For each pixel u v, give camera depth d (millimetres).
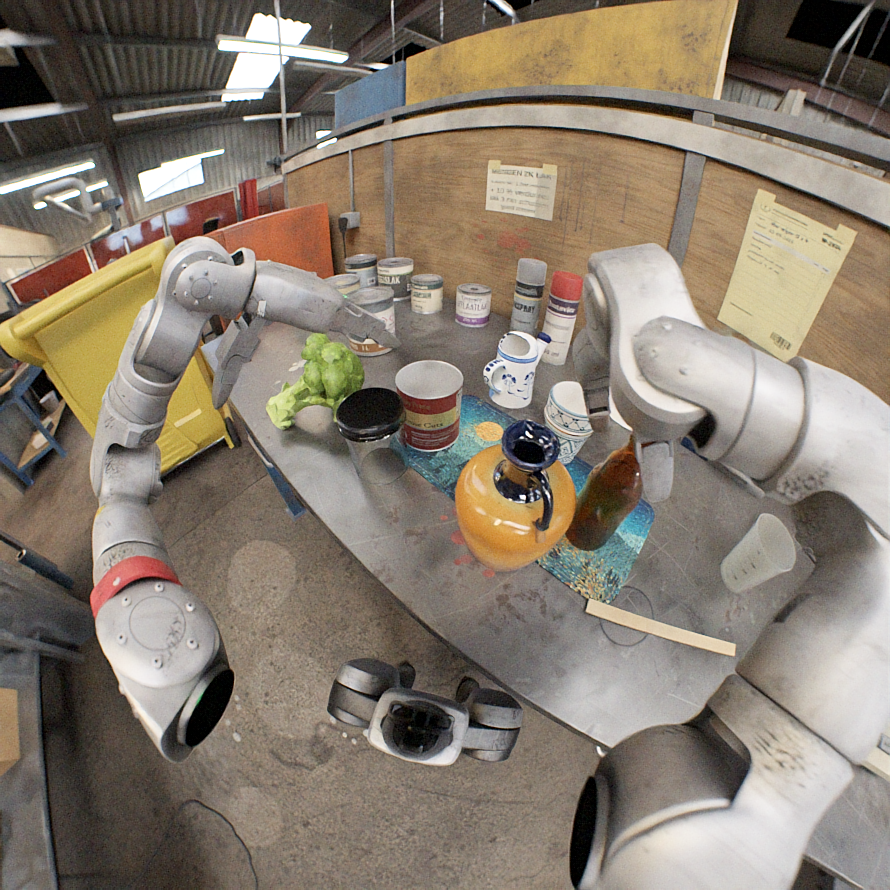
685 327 101
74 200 2409
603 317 135
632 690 236
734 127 2484
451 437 483
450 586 342
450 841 456
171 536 1218
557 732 756
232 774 521
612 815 53
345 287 694
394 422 367
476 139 572
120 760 391
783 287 317
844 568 54
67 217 2470
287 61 2657
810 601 60
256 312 194
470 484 290
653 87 264
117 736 450
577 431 402
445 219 810
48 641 496
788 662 51
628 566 349
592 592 328
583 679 256
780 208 241
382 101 640
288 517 1389
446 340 737
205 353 738
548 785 599
